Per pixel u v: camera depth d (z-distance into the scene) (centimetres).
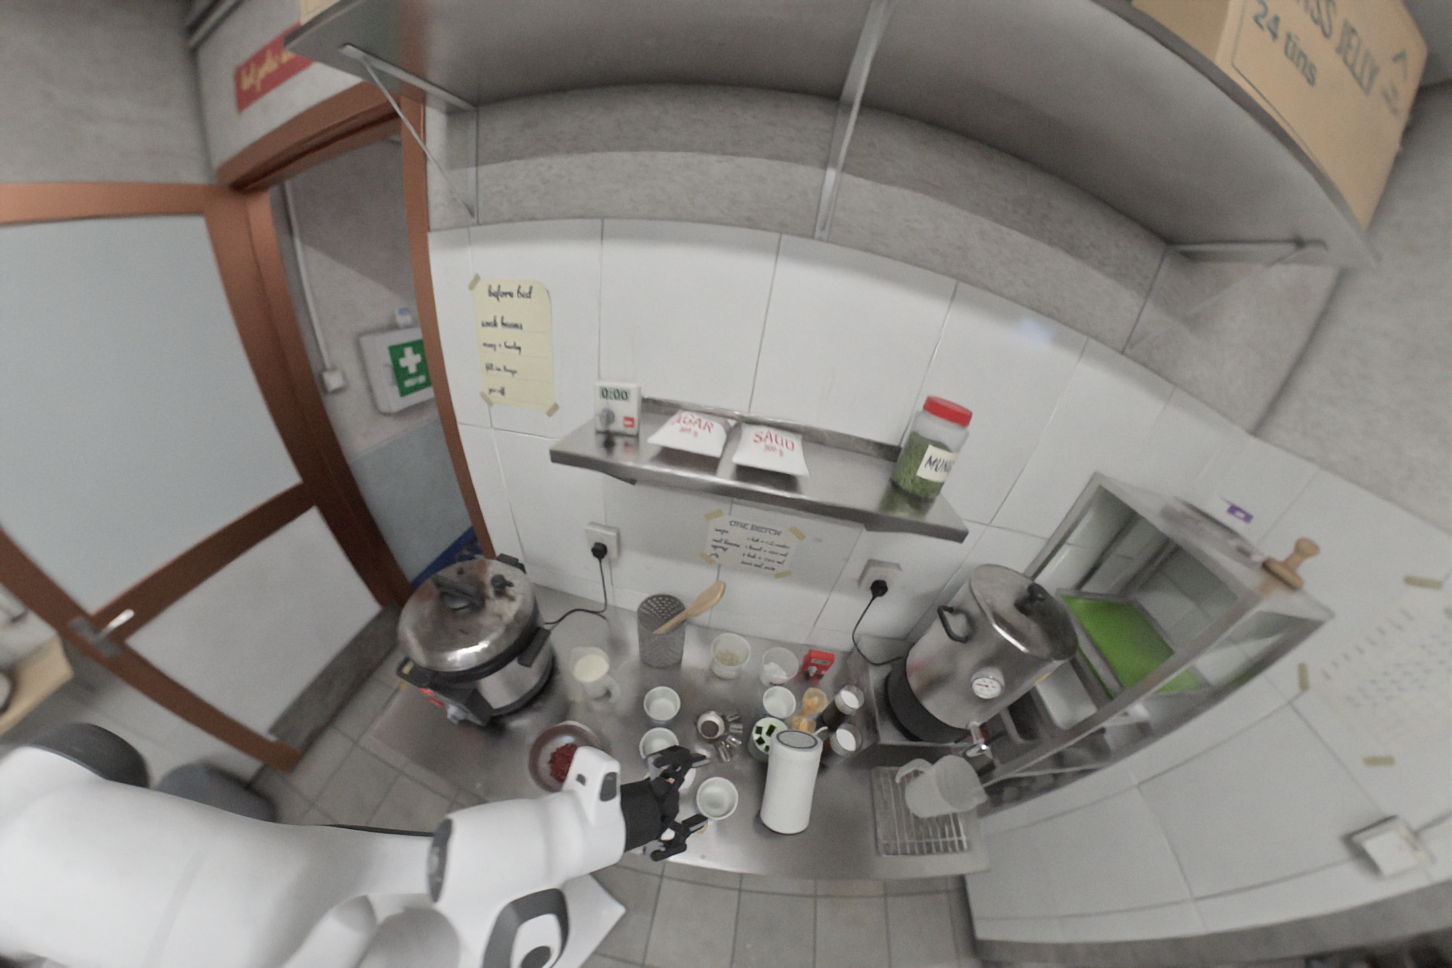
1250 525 38.5
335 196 72.9
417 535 163.8
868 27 18.3
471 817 19.6
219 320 47.4
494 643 54.6
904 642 85.2
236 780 56.7
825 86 29.7
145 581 35.5
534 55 25.1
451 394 67.1
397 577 141.0
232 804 44.5
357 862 14.1
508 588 64.5
